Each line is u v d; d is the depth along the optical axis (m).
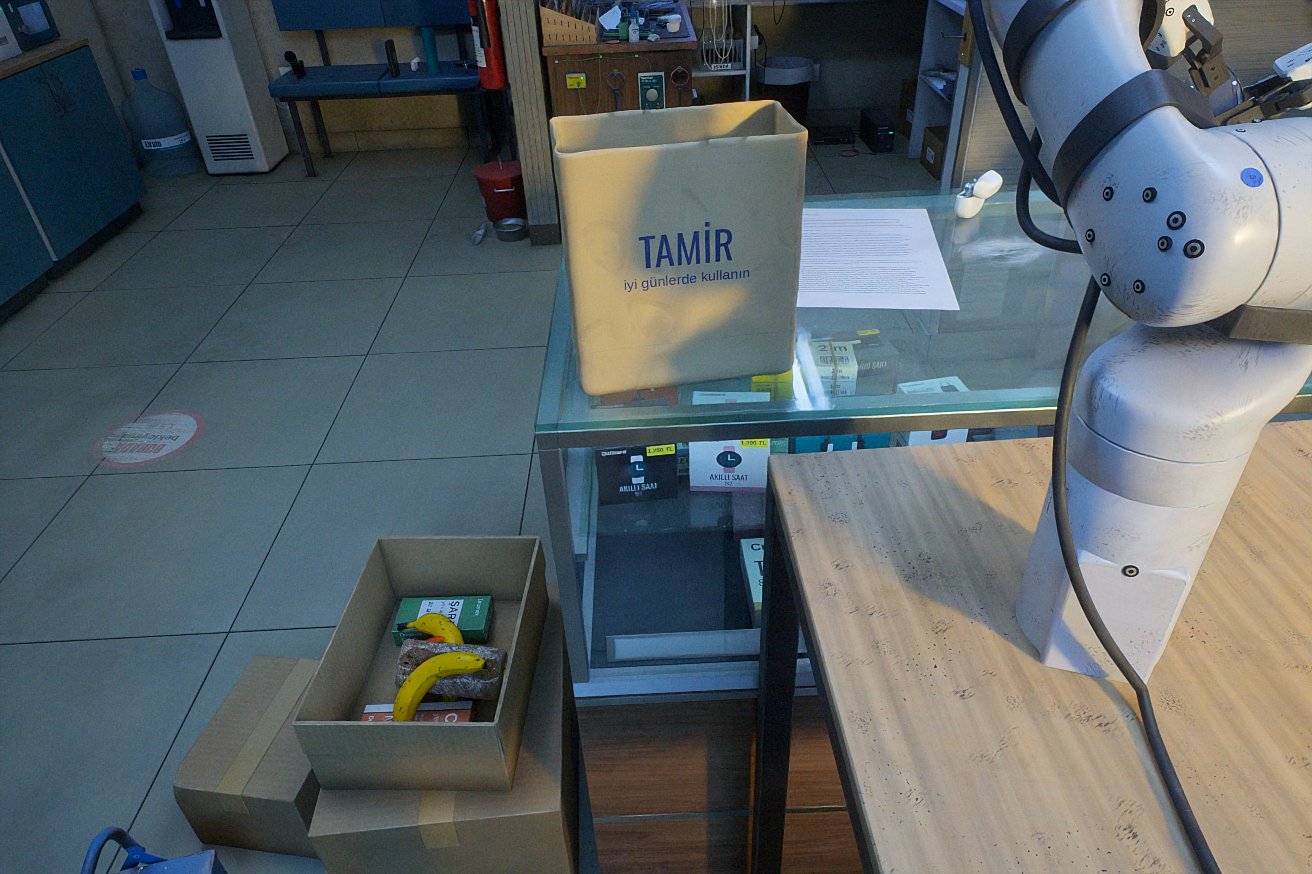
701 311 0.793
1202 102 0.420
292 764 1.404
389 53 4.059
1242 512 0.677
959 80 2.273
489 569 1.455
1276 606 0.598
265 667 1.571
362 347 2.895
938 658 0.571
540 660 1.393
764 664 0.876
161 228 3.859
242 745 1.438
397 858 1.214
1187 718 0.528
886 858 0.464
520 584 1.473
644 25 3.300
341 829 1.170
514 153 4.346
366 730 1.132
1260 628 0.583
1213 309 0.401
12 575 2.048
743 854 1.221
